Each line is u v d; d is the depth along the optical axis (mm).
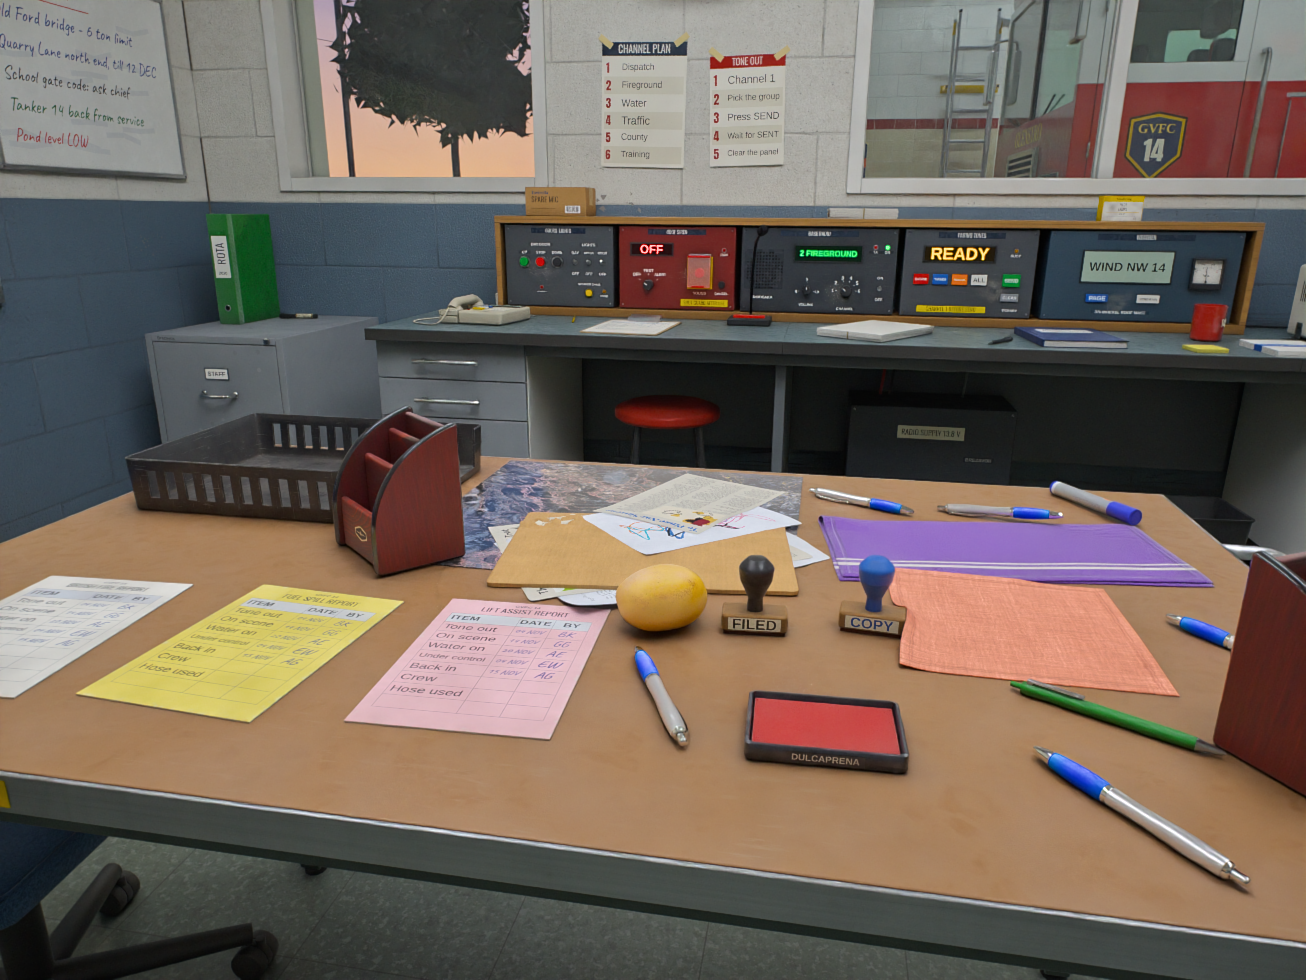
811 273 2760
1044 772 576
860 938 533
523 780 563
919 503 1113
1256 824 528
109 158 2811
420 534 884
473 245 3165
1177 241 2555
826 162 2880
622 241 2835
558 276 2904
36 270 2593
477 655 718
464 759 584
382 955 1360
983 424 2734
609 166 3000
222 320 3046
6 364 2518
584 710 643
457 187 3103
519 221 2865
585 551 928
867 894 476
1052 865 493
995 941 470
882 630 756
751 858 497
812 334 2523
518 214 3106
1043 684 658
